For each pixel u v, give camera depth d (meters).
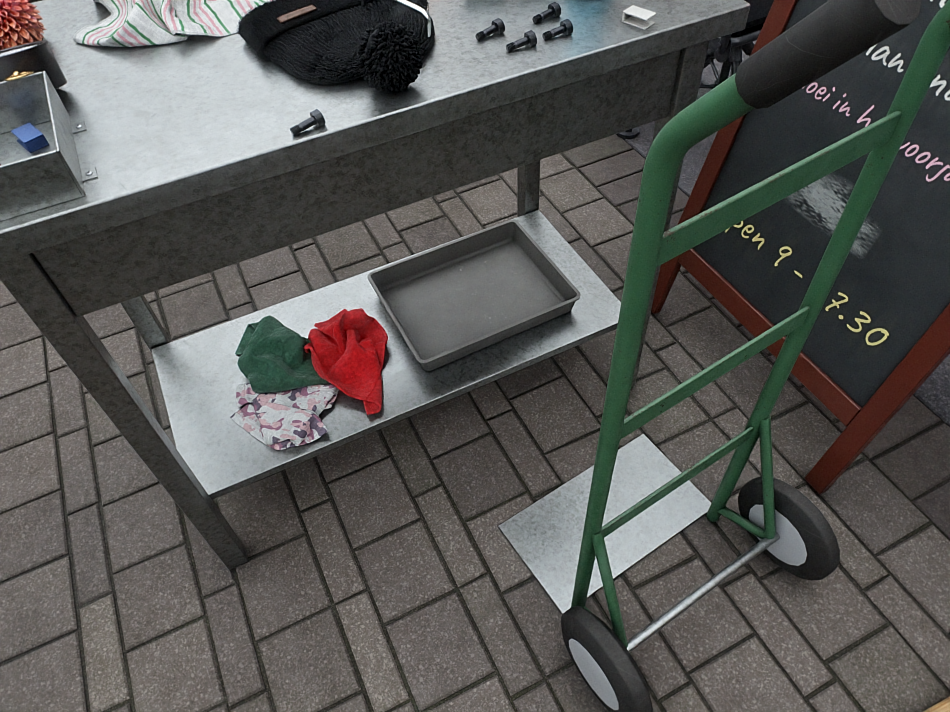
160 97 0.842
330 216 0.906
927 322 1.143
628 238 1.920
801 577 1.263
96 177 0.742
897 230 1.155
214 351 1.459
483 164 0.961
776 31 1.264
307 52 0.840
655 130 1.101
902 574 1.299
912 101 0.681
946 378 1.573
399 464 1.500
